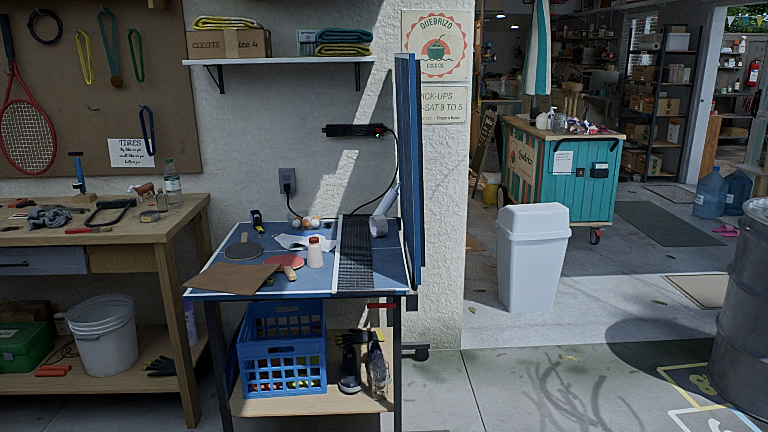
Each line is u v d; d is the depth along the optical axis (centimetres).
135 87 214.1
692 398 223.3
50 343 229.5
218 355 175.7
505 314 300.0
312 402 194.4
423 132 228.2
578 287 332.7
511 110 1098.0
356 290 163.8
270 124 224.0
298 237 212.3
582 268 361.6
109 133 219.8
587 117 727.7
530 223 279.2
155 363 218.5
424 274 251.0
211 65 199.7
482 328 285.2
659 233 426.8
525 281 292.6
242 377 192.9
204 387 236.5
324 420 214.7
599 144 370.4
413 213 158.4
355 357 210.2
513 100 651.2
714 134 579.6
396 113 221.2
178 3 204.2
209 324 171.6
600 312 300.3
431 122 226.6
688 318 291.2
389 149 230.0
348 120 225.0
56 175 224.7
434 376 243.4
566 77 925.1
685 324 284.8
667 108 571.4
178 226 192.5
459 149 231.4
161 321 253.2
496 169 648.0
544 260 288.9
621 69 732.0
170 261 188.9
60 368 214.5
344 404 193.1
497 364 252.0
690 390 228.8
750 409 210.8
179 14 205.6
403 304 255.9
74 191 229.7
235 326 255.8
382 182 234.9
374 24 212.4
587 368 247.2
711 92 552.5
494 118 511.4
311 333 226.5
